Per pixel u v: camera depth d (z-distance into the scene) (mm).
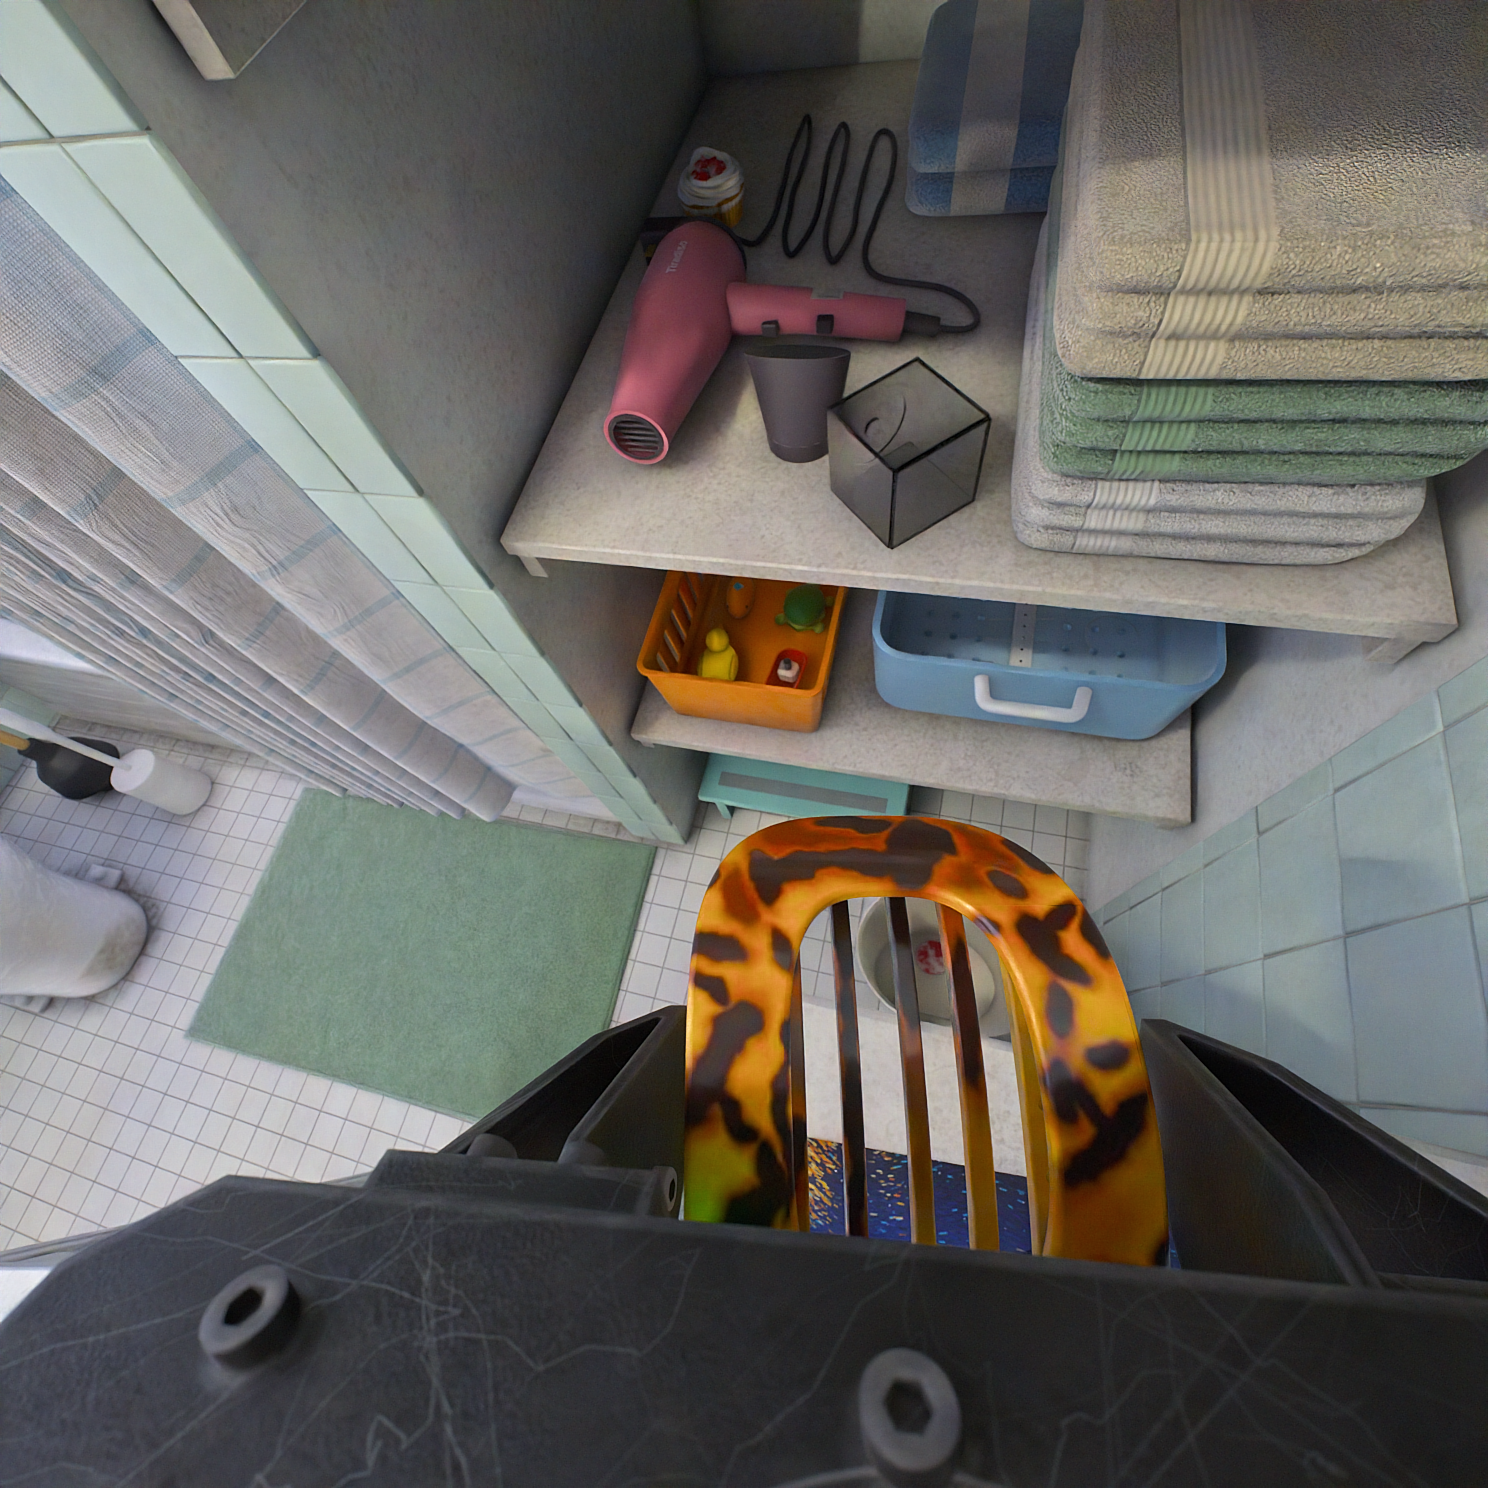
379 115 422
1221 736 749
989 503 522
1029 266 621
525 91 544
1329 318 318
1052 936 106
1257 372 347
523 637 671
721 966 103
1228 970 641
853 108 773
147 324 412
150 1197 1191
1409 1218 73
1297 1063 519
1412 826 443
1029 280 614
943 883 113
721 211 695
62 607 741
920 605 899
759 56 832
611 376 651
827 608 956
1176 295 327
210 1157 1202
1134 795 790
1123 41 381
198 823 1495
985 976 1119
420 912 1320
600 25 626
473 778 1112
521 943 1263
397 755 960
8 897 1068
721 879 114
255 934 1357
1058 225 453
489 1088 1169
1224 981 645
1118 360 357
